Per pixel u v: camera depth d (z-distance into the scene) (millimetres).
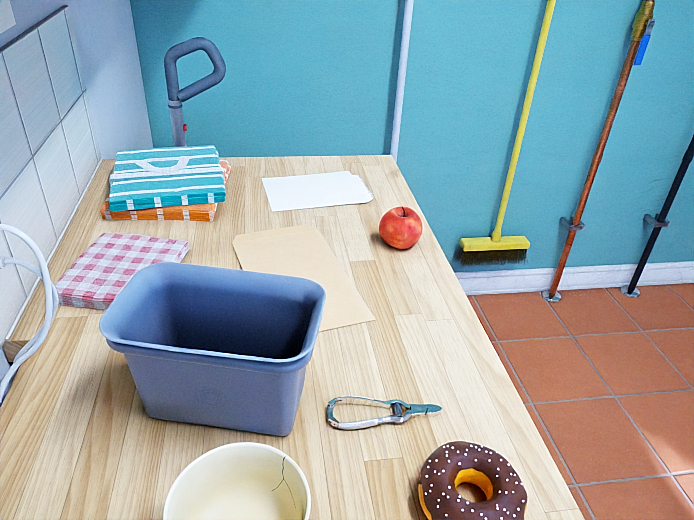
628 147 2032
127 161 1048
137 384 570
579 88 1870
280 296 604
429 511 505
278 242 918
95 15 1186
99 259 818
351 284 830
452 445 552
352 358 701
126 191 945
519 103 1869
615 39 1790
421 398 651
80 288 759
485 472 533
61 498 525
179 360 517
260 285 604
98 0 1214
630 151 2043
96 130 1156
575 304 2292
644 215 2227
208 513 499
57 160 901
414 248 924
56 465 554
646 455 1679
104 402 623
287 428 583
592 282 2378
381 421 610
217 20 1585
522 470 575
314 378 669
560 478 569
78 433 587
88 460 561
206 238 919
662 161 2090
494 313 2216
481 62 1769
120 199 924
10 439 577
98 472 550
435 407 630
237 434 596
